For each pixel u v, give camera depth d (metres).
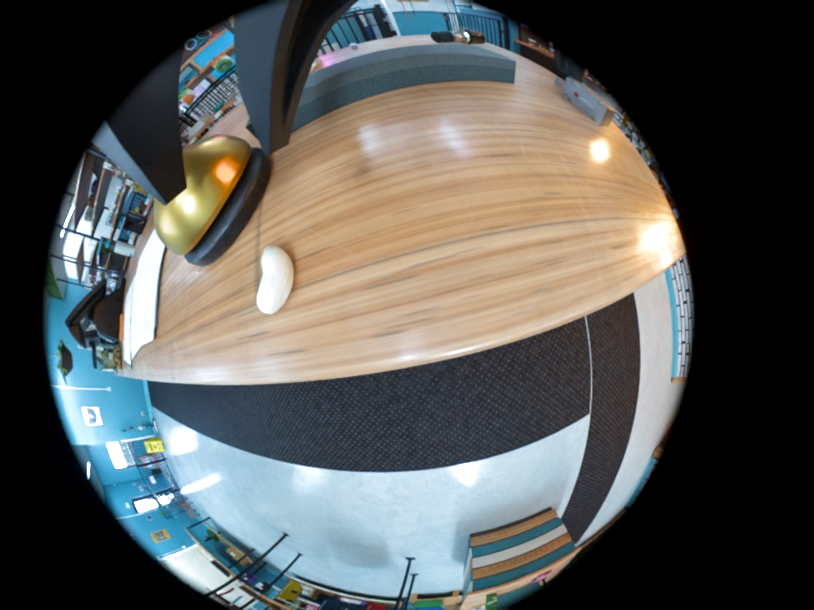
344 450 0.989
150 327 0.123
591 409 0.557
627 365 0.459
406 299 0.056
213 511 1.466
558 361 0.704
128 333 0.220
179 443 1.745
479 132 0.053
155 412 2.232
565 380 0.671
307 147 0.080
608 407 0.490
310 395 1.090
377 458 0.928
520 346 0.791
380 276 0.059
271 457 1.139
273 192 0.081
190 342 0.091
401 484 0.867
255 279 0.075
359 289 0.061
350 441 0.987
